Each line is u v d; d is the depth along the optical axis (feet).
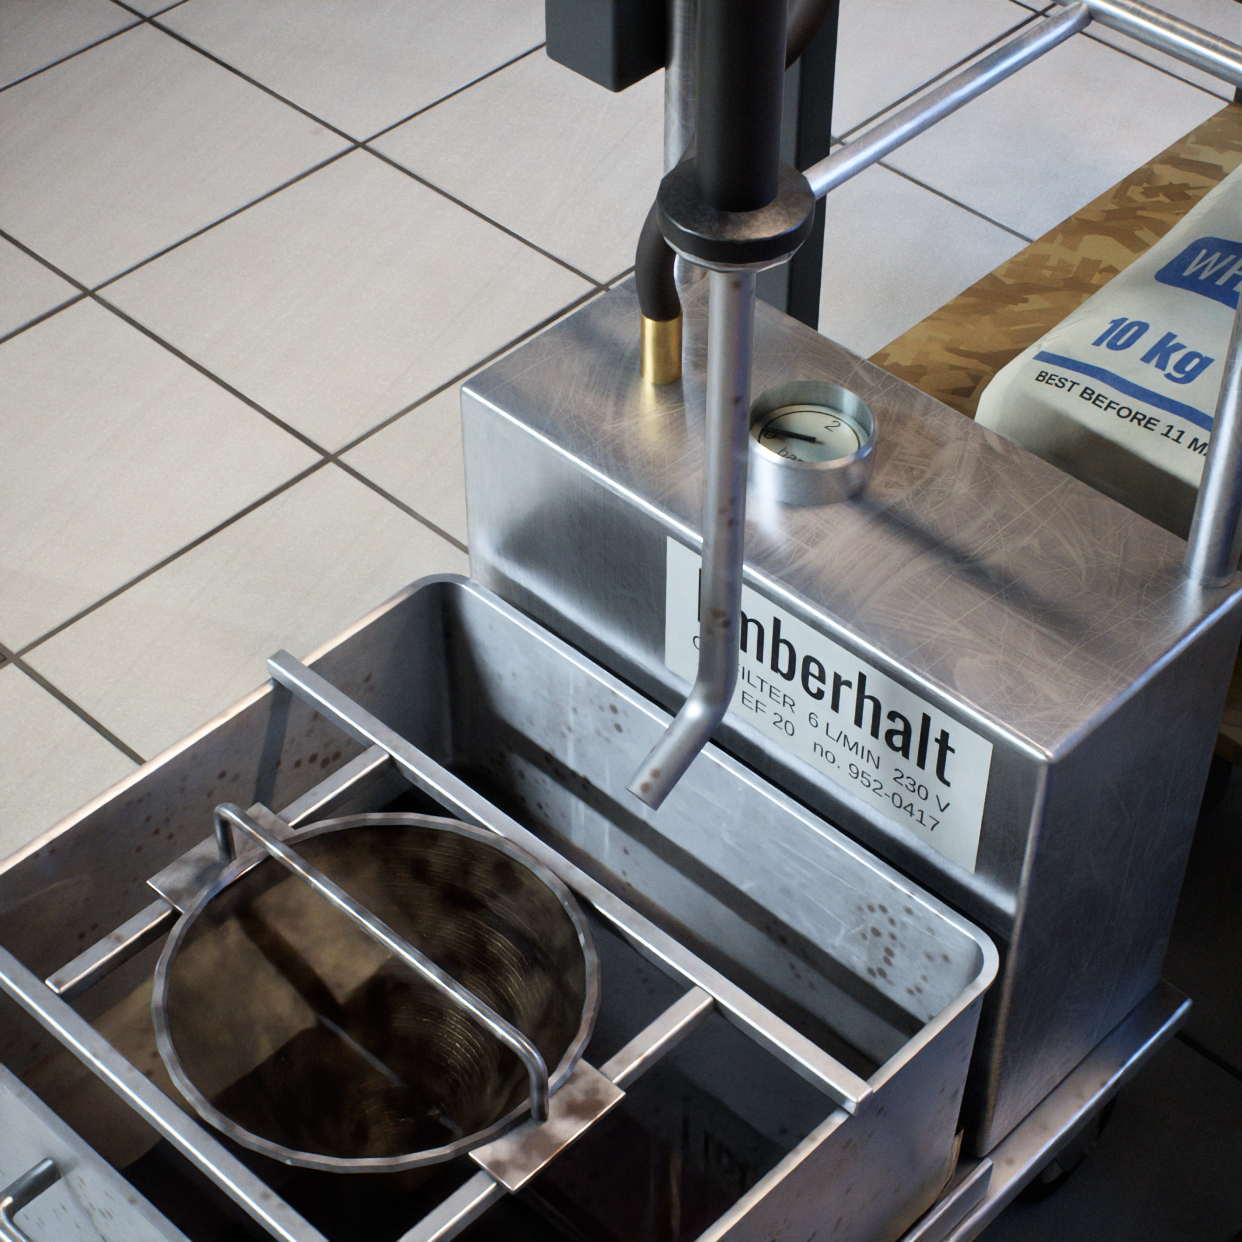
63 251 7.068
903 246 7.132
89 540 6.237
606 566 4.262
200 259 7.049
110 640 5.991
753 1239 3.744
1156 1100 5.105
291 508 6.327
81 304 6.900
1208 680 4.046
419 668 4.638
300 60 7.772
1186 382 5.076
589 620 4.389
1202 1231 4.891
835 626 3.905
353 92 7.652
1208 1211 4.923
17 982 3.846
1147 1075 5.148
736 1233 3.676
